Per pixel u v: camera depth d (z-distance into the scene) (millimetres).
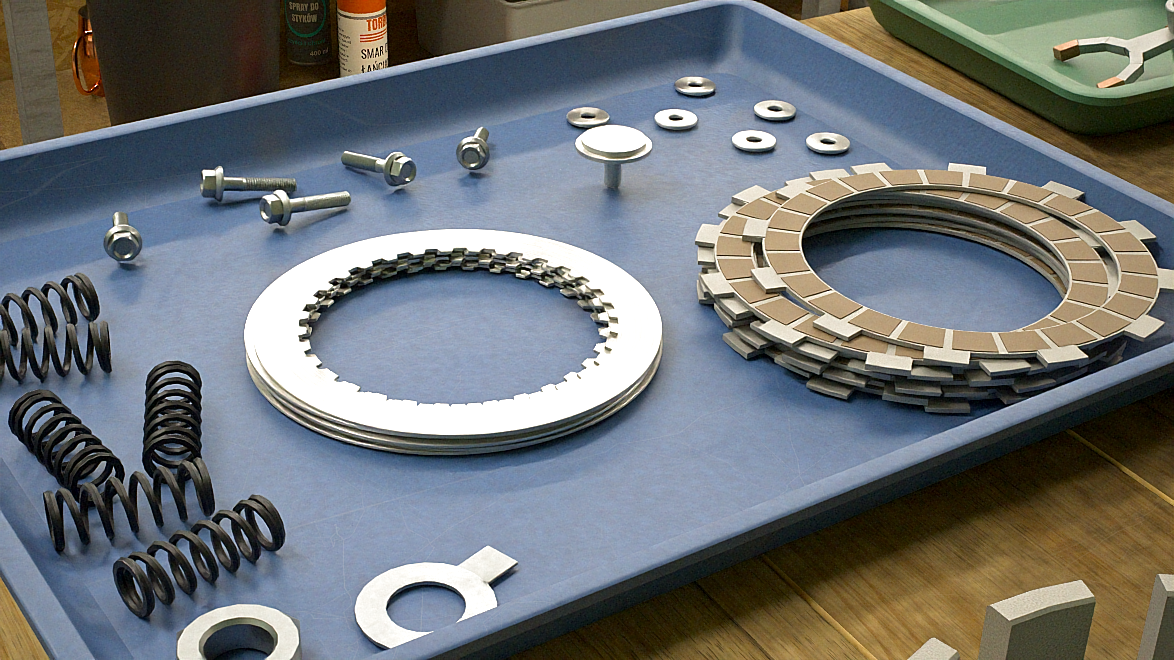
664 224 593
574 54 681
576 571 433
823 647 416
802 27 691
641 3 2557
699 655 412
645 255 574
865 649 416
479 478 466
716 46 715
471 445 471
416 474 467
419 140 645
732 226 561
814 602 431
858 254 578
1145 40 706
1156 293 526
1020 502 467
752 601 429
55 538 429
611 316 524
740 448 480
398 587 423
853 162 638
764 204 575
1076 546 451
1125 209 572
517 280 558
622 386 491
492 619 383
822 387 503
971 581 438
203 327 529
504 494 460
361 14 2424
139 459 470
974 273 568
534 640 403
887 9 737
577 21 2510
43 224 580
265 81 2347
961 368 497
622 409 495
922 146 638
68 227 582
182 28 2232
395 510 453
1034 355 495
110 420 485
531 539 444
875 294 555
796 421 492
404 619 416
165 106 2292
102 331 499
